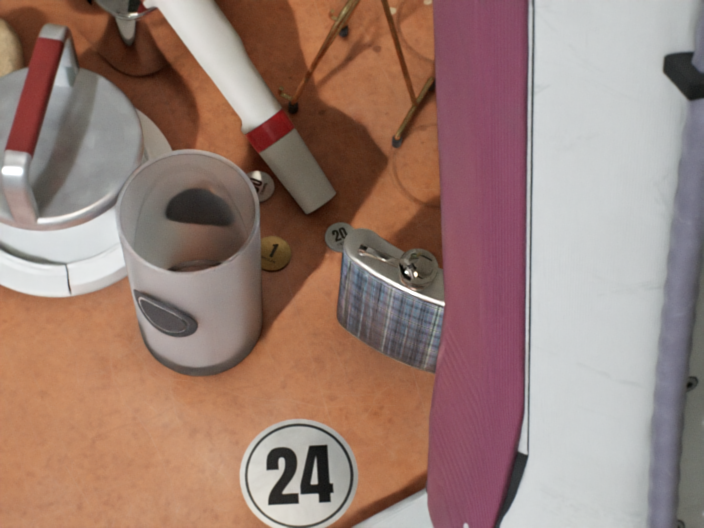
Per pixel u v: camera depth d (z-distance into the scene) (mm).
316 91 922
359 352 839
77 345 833
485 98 260
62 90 831
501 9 244
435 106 921
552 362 290
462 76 270
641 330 273
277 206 881
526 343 291
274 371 831
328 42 823
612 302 272
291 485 800
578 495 310
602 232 263
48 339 834
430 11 955
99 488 794
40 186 802
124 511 789
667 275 258
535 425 305
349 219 880
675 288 256
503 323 291
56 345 832
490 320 294
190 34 834
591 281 271
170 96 914
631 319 272
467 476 330
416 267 739
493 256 282
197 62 927
